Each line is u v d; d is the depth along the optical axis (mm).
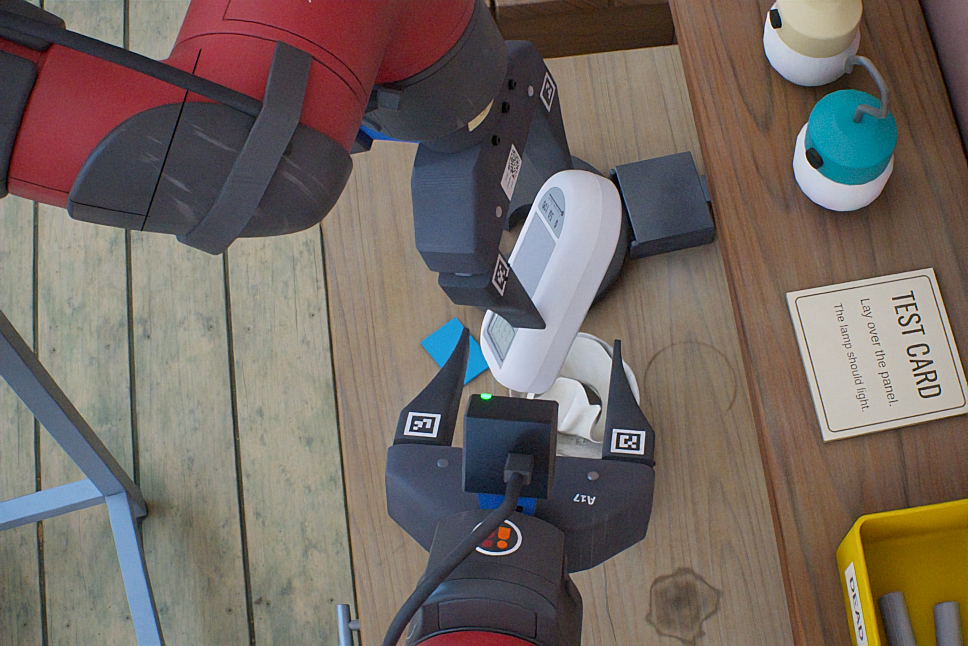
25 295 2261
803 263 893
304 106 605
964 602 811
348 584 2088
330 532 2117
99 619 2072
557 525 769
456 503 778
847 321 875
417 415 832
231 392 2198
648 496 787
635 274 1266
